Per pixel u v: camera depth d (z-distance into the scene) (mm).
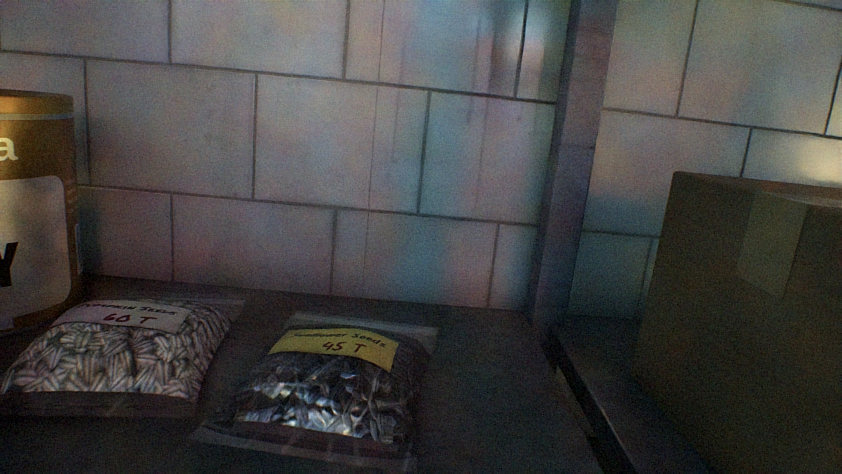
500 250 630
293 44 563
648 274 646
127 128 578
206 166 592
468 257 631
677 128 601
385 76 575
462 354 489
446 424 377
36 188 425
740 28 576
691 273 394
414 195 610
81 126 575
